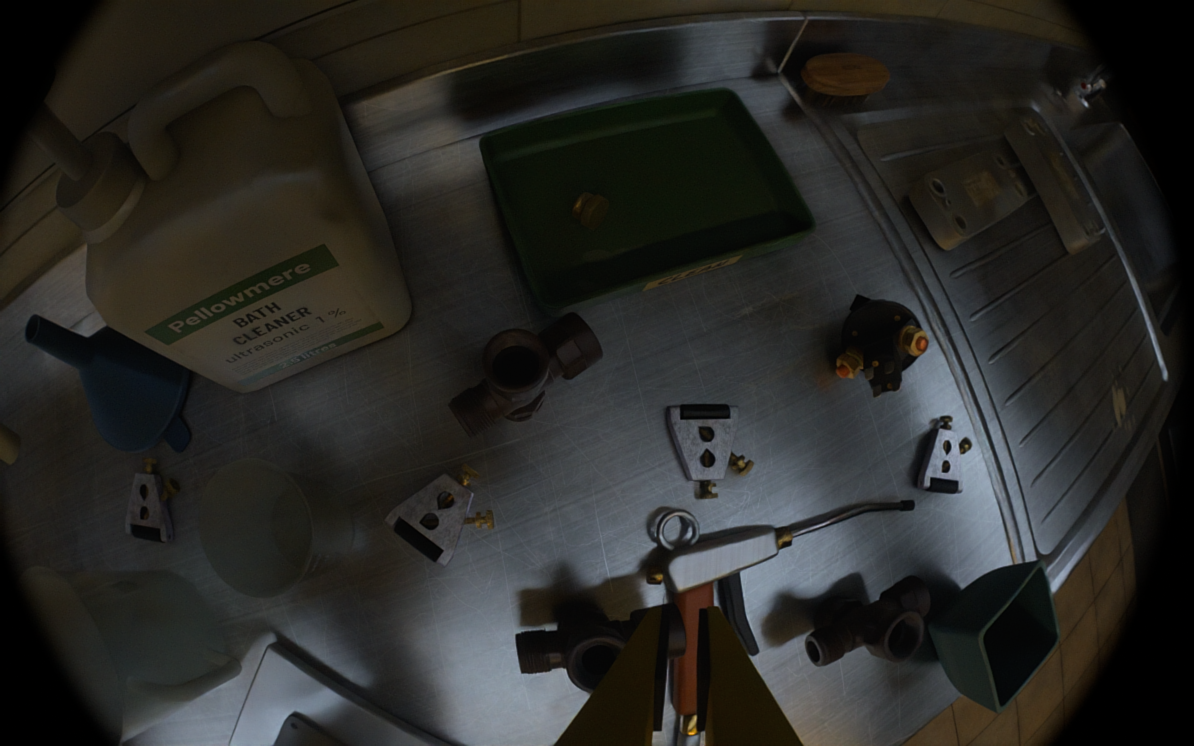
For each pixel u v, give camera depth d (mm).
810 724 305
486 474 336
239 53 146
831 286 396
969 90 509
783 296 389
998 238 448
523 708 297
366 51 287
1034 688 1114
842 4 386
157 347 216
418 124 359
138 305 180
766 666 316
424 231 376
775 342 378
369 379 345
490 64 330
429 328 358
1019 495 367
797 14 378
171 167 171
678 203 396
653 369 364
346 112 313
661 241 386
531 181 390
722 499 345
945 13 420
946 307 406
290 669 274
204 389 330
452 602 313
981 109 510
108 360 267
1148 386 437
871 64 431
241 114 182
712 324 377
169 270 177
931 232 429
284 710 265
